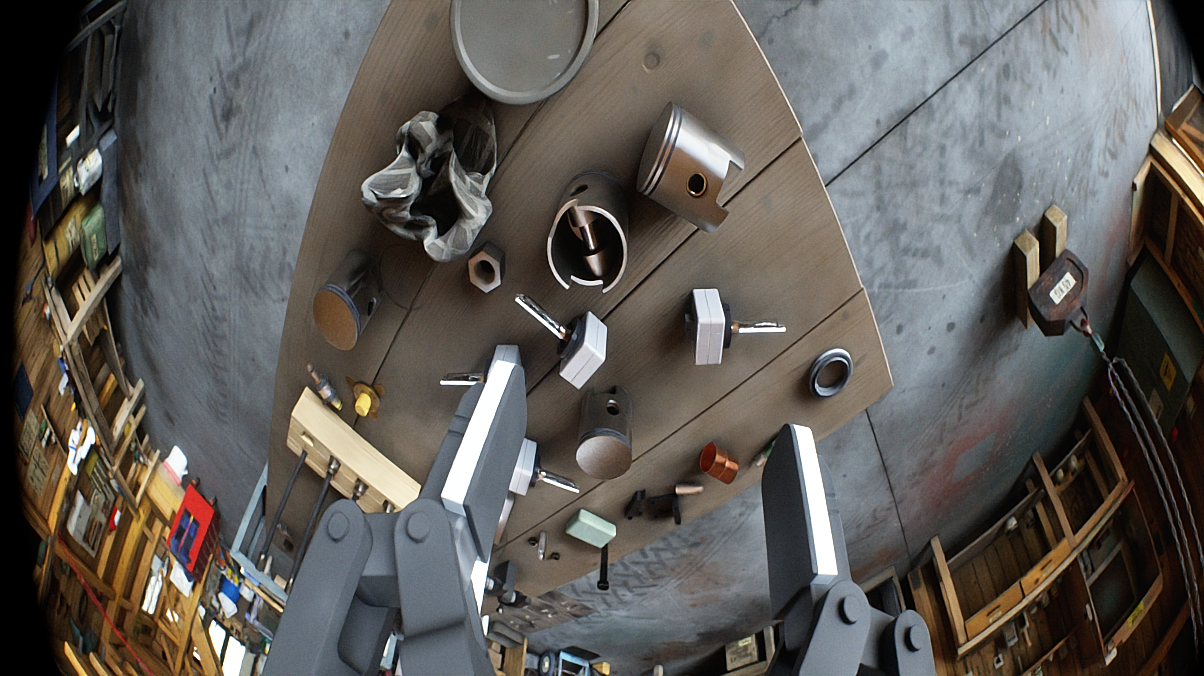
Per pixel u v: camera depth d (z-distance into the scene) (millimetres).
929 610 2440
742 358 393
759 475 502
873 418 1619
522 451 449
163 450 2358
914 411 1598
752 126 268
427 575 60
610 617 2882
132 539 1872
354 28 764
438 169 279
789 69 879
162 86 554
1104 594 999
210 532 2528
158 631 2622
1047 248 989
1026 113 751
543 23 183
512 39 187
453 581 61
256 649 4706
